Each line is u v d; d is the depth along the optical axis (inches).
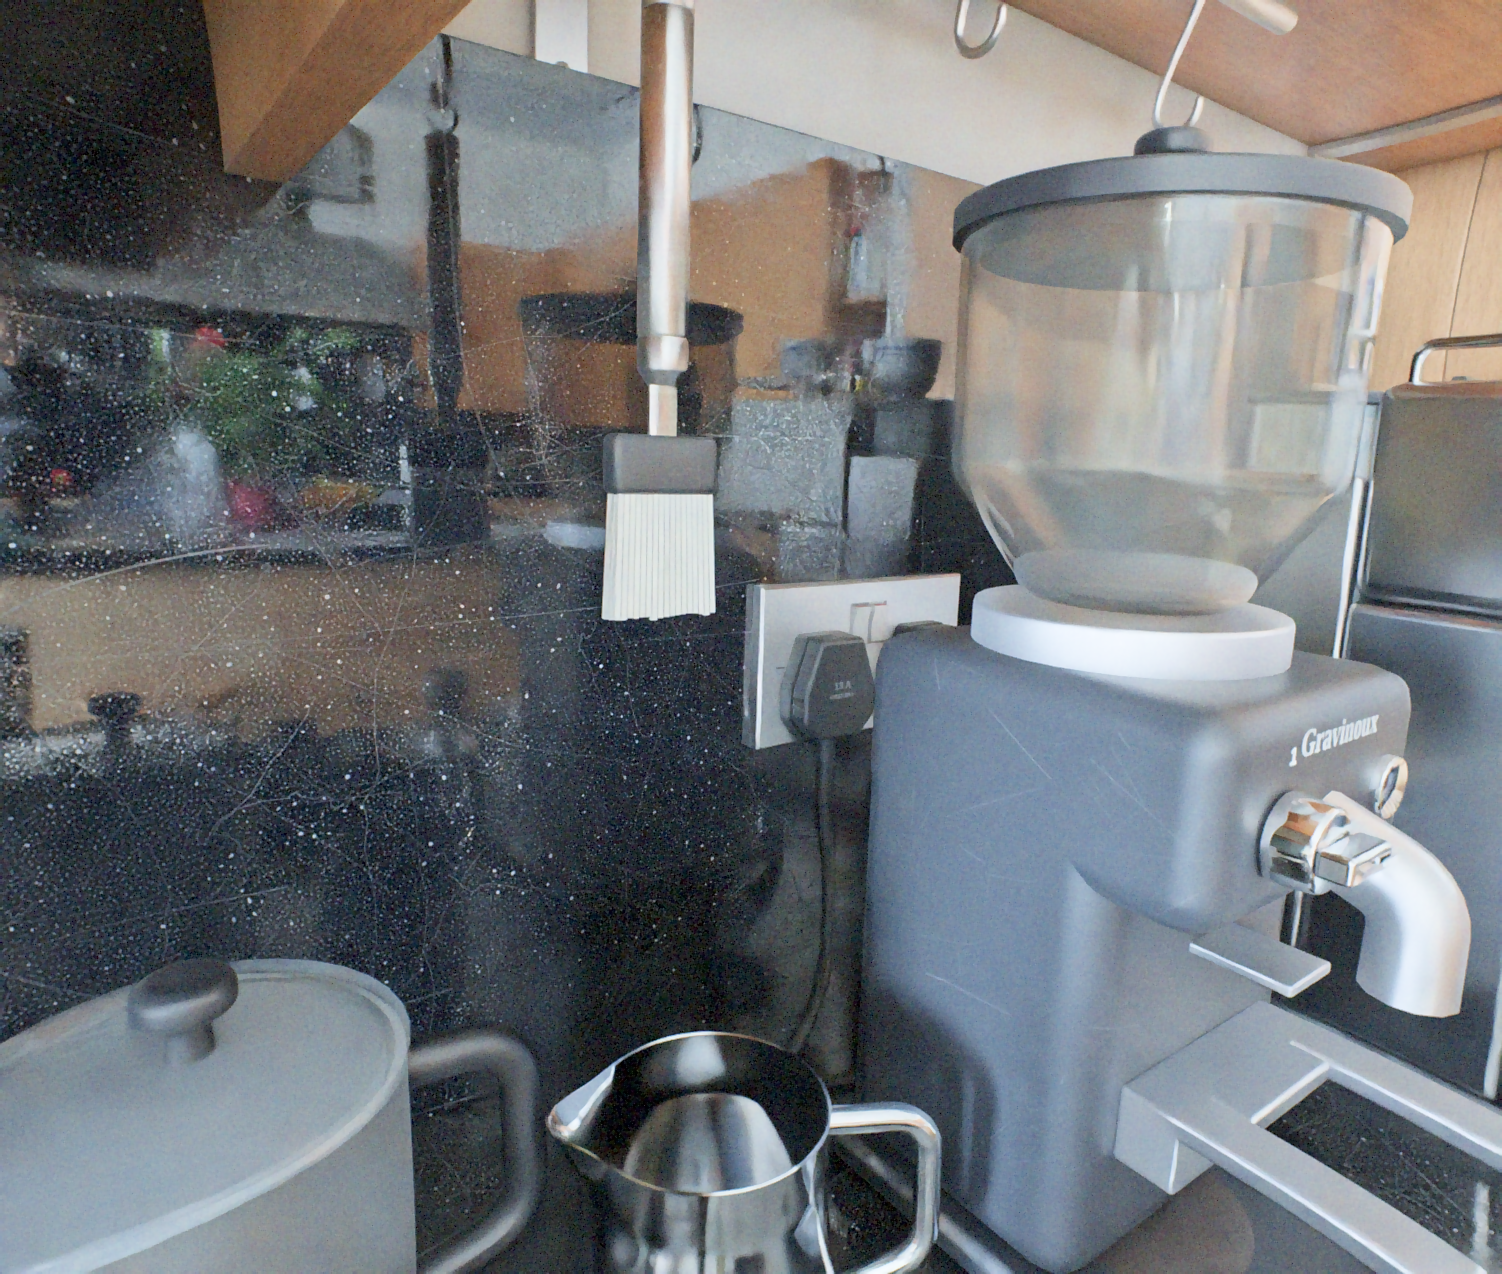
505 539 16.23
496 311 15.53
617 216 16.49
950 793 13.62
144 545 13.16
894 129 20.72
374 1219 9.00
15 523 12.32
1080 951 12.16
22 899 13.04
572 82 15.64
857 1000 21.42
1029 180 11.49
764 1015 20.72
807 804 21.38
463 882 16.80
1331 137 29.93
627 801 18.54
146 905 13.89
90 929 13.54
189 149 12.76
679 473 12.85
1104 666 12.31
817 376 19.59
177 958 14.25
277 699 14.52
